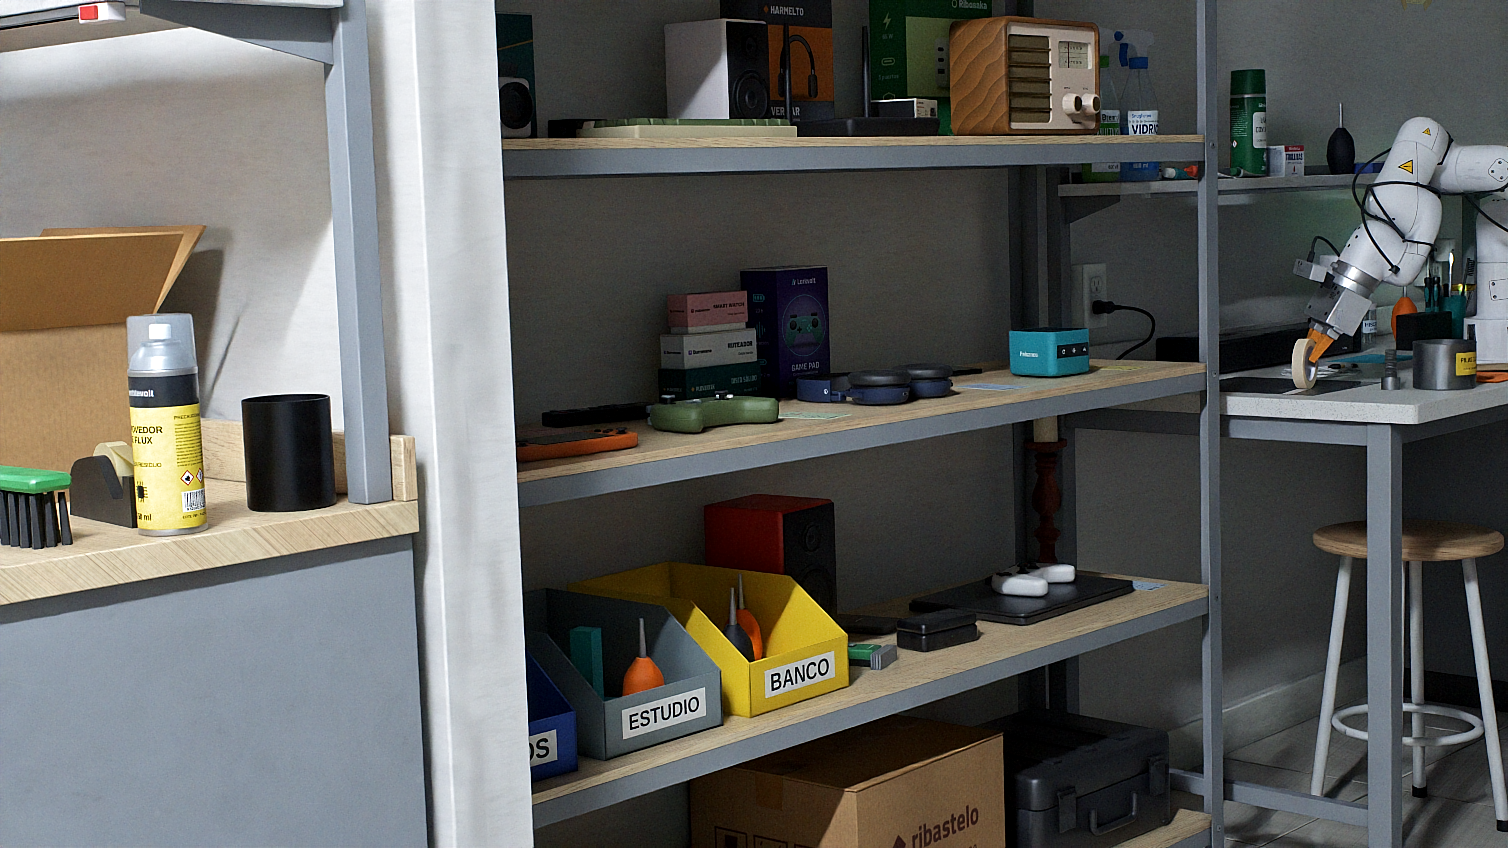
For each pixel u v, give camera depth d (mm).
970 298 3555
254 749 1852
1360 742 4294
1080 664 3855
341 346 1934
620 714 2471
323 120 2033
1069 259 3641
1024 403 2975
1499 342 3677
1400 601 3293
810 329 3054
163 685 1782
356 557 1921
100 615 1735
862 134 2839
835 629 2784
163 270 2047
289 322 2106
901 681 2804
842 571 3345
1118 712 3957
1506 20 5045
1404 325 4162
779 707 2675
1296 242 4361
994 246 3597
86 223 2349
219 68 2142
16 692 1685
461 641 2004
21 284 1940
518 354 2825
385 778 1959
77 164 2348
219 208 2169
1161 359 3780
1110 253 3858
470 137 1981
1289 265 4345
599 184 2917
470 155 1982
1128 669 3975
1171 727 4099
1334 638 3774
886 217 3380
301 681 1884
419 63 1933
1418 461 4555
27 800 1697
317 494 1917
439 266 1962
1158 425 3528
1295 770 4109
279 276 2110
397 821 1972
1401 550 3286
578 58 2877
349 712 1925
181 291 2233
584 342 2912
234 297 2167
